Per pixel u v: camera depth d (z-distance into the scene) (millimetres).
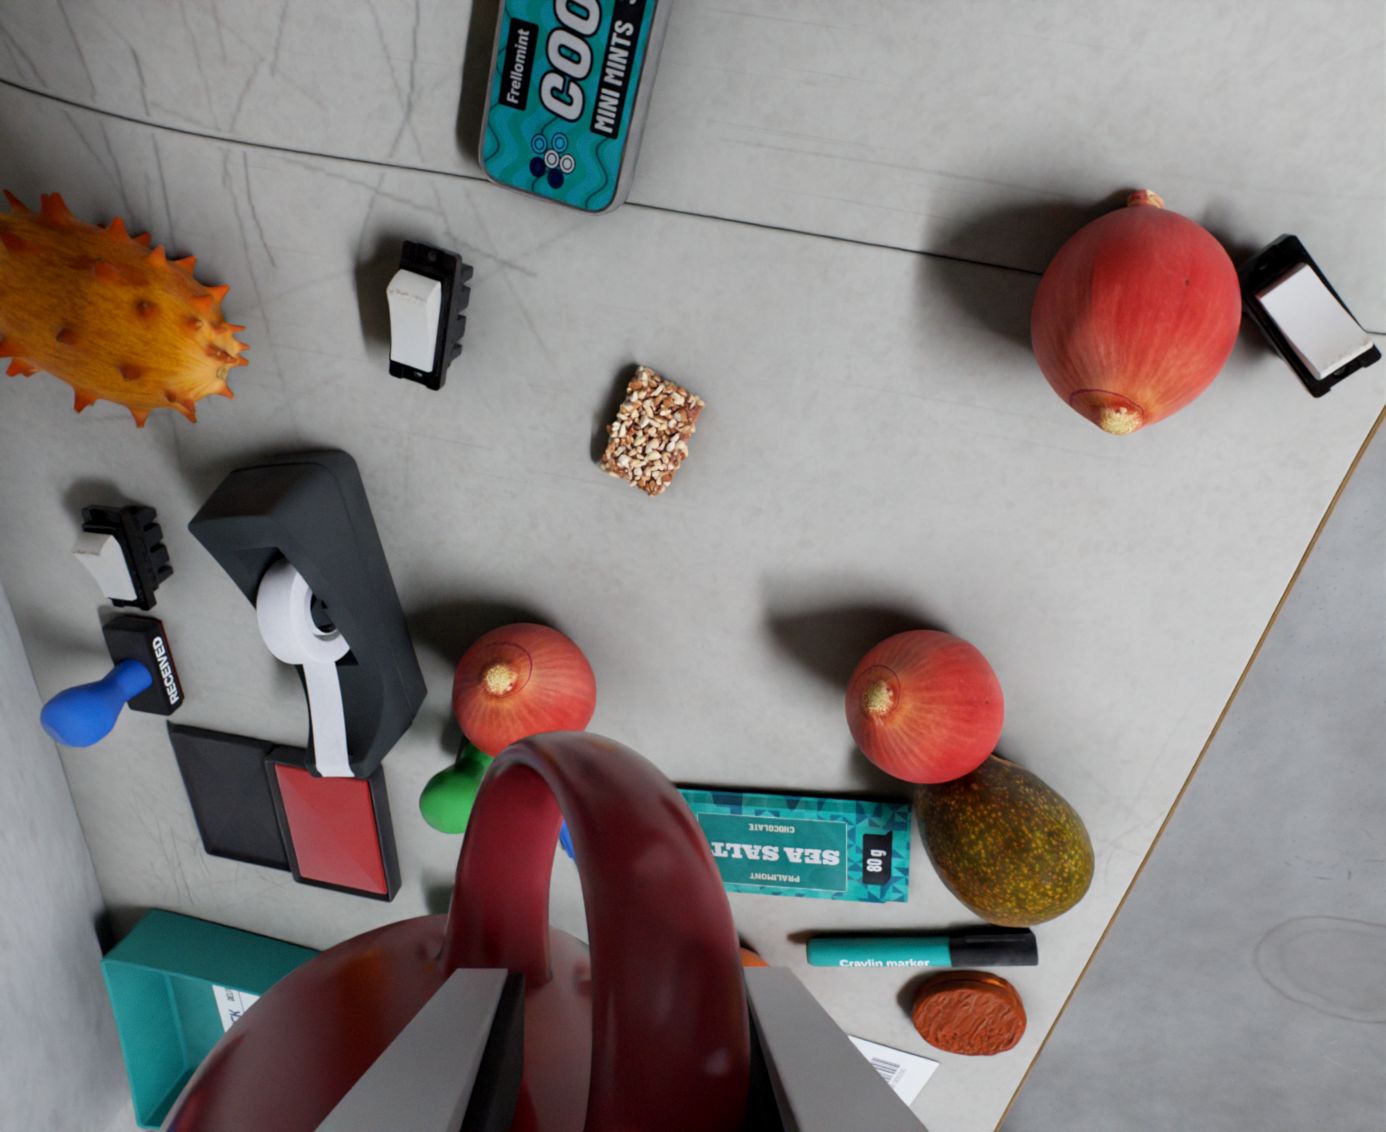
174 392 374
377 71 356
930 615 431
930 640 395
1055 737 452
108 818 618
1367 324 339
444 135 364
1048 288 310
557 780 95
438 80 354
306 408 435
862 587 430
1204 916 1652
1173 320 284
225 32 360
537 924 130
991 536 406
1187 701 429
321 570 417
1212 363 294
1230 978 1715
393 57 353
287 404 436
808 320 375
